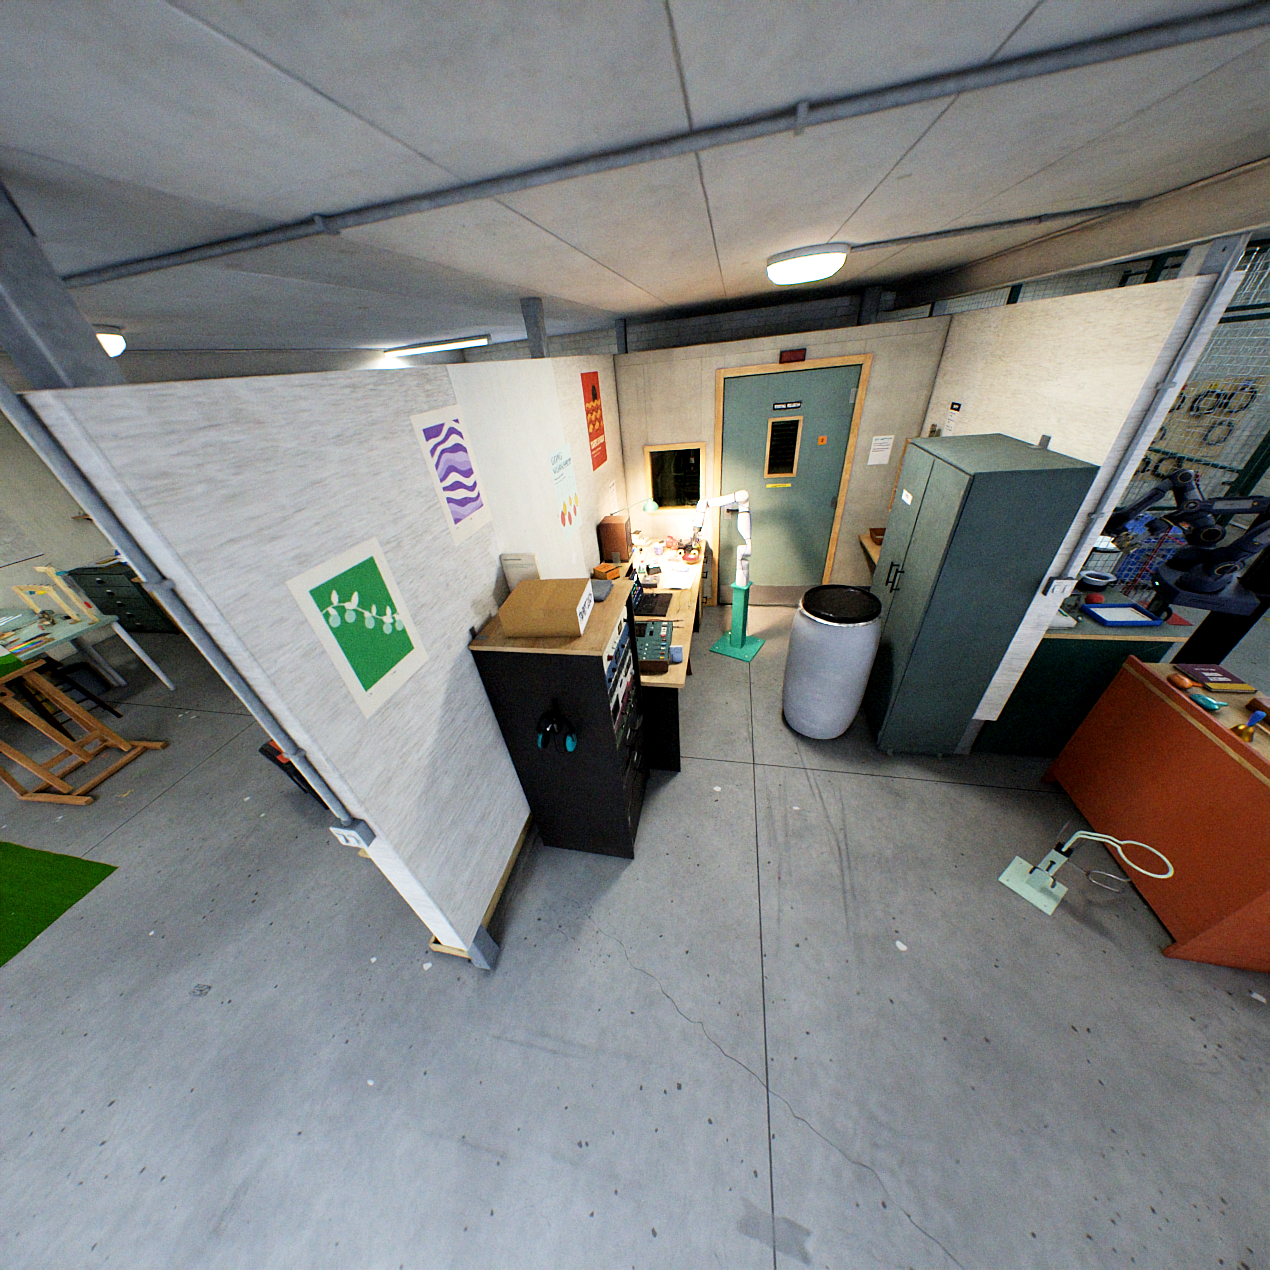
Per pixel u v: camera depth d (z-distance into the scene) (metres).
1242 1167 1.311
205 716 3.737
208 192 0.699
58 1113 1.676
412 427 1.296
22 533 4.589
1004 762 2.577
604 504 3.324
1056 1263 1.209
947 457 1.990
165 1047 1.817
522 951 1.988
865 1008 1.703
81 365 0.648
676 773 2.744
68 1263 1.374
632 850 2.252
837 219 1.310
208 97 0.484
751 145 0.756
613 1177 1.412
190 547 0.772
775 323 4.362
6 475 4.476
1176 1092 1.447
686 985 1.821
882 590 2.706
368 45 0.438
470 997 1.860
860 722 2.951
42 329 0.610
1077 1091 1.470
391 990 1.909
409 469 1.291
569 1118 1.532
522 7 0.414
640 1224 1.331
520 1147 1.486
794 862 2.205
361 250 1.082
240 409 0.841
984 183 1.125
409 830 1.354
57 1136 1.622
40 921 2.329
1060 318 1.907
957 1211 1.295
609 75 0.528
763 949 1.902
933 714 2.486
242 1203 1.442
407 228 0.965
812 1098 1.516
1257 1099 1.417
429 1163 1.476
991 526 1.863
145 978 2.047
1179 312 1.395
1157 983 1.681
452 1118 1.561
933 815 2.343
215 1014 1.898
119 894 2.421
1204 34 0.545
